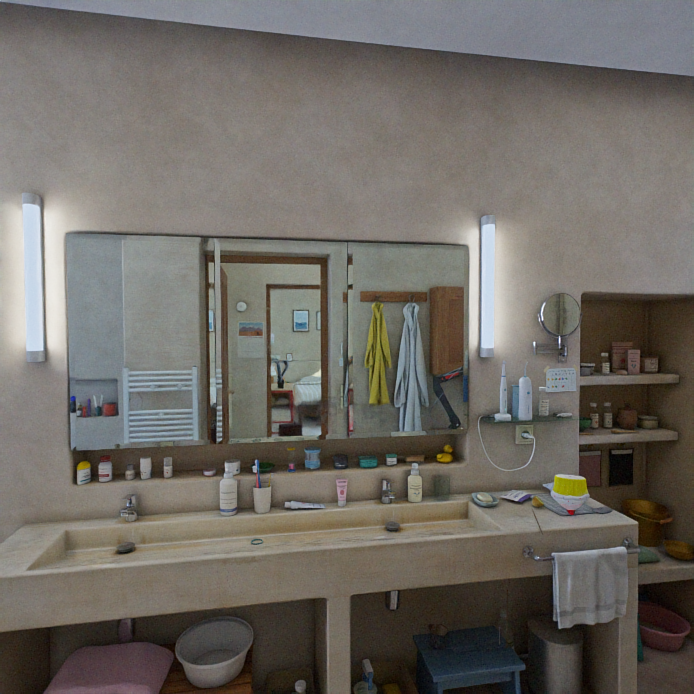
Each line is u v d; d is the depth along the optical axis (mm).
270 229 1866
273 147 1858
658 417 2585
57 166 1726
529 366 2081
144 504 1815
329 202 1904
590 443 2371
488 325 1982
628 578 1739
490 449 2060
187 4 1607
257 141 1847
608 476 2644
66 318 1748
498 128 2021
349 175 1915
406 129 1950
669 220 2181
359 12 1648
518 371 2072
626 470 2648
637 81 2130
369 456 2043
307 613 1940
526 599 2113
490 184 2022
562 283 2096
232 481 1812
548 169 2068
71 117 1729
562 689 1801
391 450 2127
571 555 1616
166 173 1792
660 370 2569
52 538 1618
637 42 1829
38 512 1750
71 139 1731
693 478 2379
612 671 1777
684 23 1721
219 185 1827
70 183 1735
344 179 1912
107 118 1750
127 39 1754
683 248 2199
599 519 1763
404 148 1951
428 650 1822
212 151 1819
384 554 1572
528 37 1792
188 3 1602
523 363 2075
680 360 2445
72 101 1728
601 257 2126
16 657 1537
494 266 2037
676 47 1864
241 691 1586
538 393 2092
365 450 2106
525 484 2095
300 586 1526
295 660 1937
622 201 2136
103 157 1752
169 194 1796
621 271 2146
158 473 1923
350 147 1912
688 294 2223
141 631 1827
